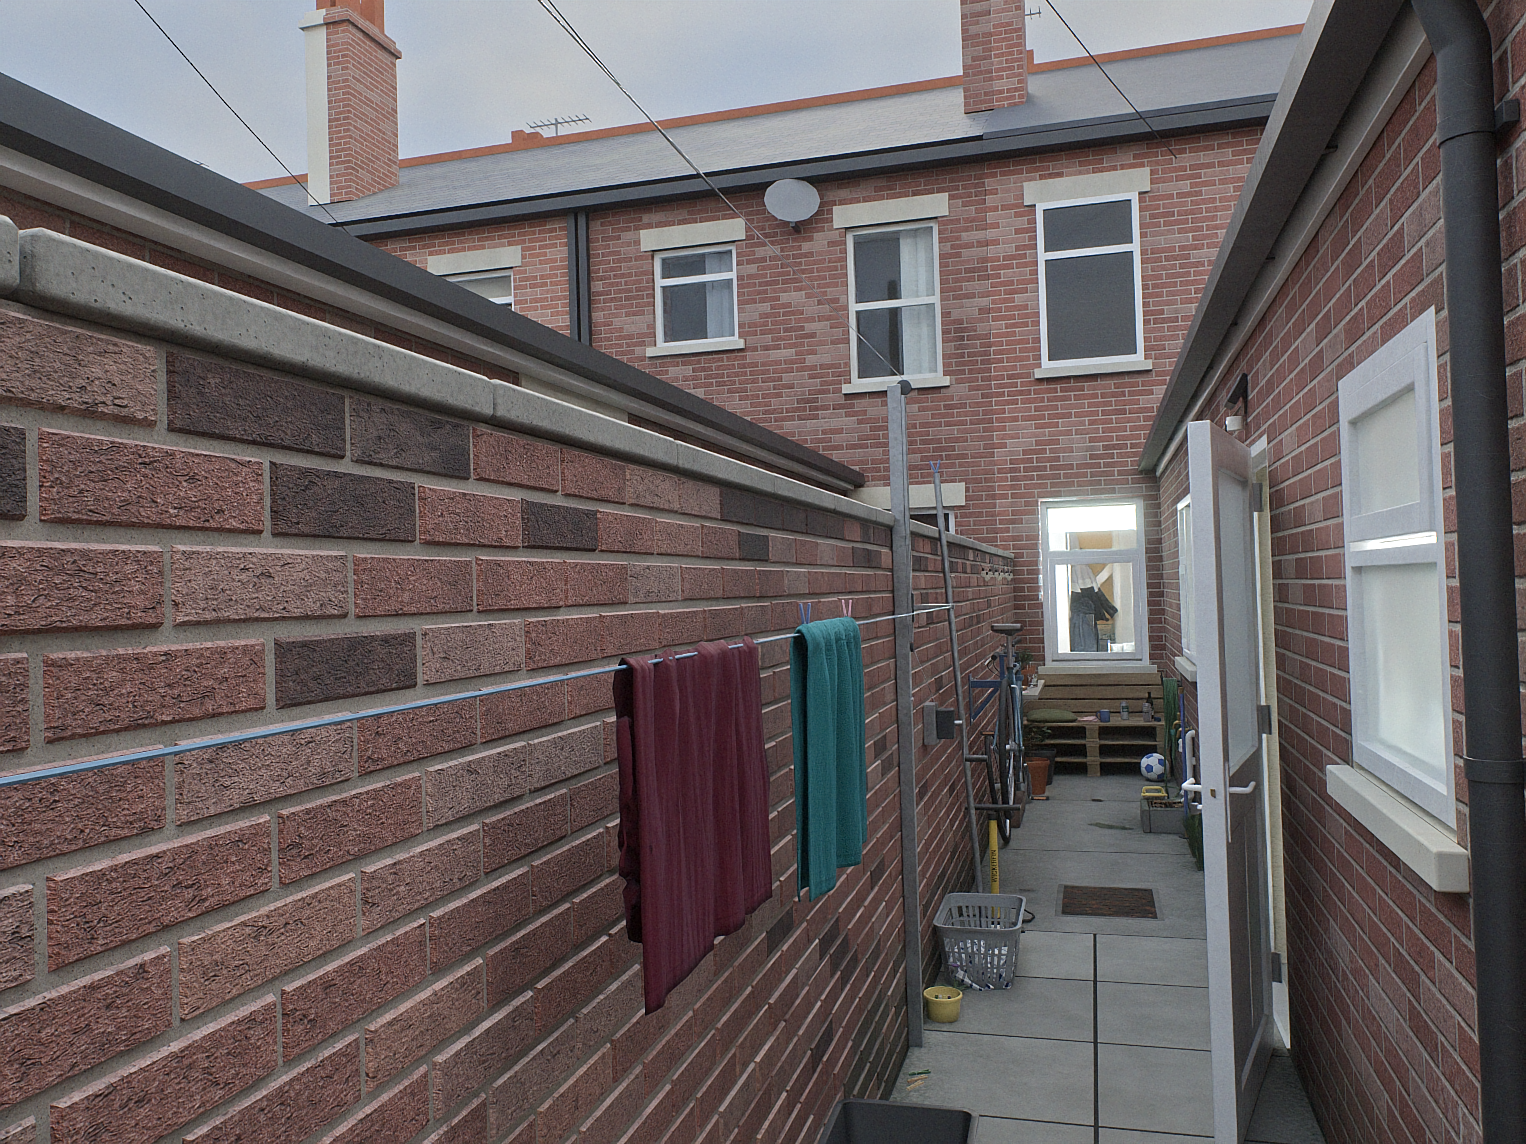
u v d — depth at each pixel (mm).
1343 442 2661
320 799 1034
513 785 1362
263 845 953
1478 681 1590
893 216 10380
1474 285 1590
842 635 2131
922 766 4522
